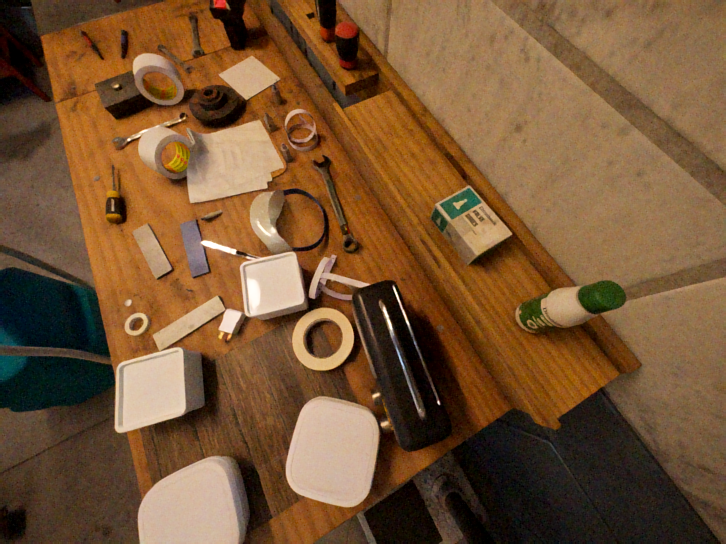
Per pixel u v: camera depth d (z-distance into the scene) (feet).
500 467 2.918
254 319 1.932
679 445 0.908
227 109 2.475
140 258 2.085
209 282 2.023
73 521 3.883
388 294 1.475
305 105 2.635
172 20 3.066
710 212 0.590
